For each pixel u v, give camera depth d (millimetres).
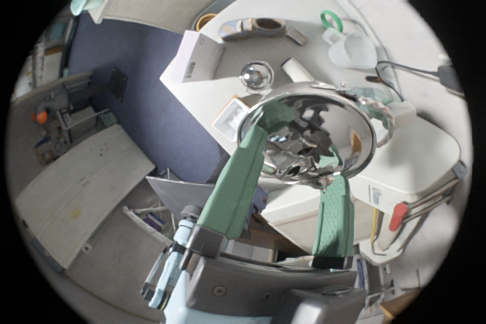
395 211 110
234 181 60
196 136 1459
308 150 92
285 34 240
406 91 154
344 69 246
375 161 196
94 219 854
